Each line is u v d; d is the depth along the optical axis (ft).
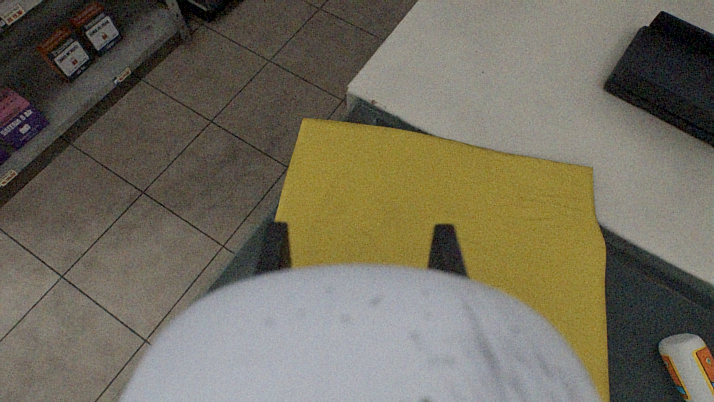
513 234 1.120
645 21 1.459
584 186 1.173
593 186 1.172
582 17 1.460
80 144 4.738
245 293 0.202
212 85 5.113
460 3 1.475
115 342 3.891
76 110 4.528
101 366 3.805
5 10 3.497
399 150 1.214
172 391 0.169
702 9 1.489
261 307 0.189
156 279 4.137
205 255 4.247
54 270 4.151
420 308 0.183
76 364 3.808
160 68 5.201
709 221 1.155
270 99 5.047
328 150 1.209
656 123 1.285
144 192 4.515
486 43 1.401
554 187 1.174
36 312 3.985
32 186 4.514
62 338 3.895
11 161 4.260
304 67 5.258
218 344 0.178
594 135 1.262
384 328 0.173
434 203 1.153
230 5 5.662
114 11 5.125
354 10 5.675
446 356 0.165
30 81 4.671
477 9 1.464
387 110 1.286
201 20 5.540
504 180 1.182
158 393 0.173
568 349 0.207
